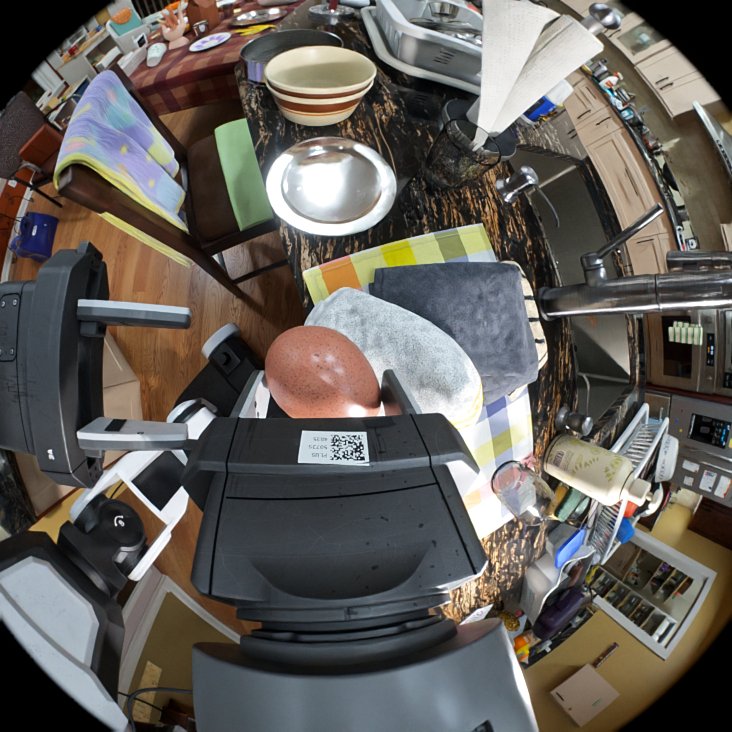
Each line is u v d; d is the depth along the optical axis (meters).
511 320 0.253
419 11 0.160
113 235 0.851
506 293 0.248
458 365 0.217
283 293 1.121
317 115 0.215
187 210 0.492
